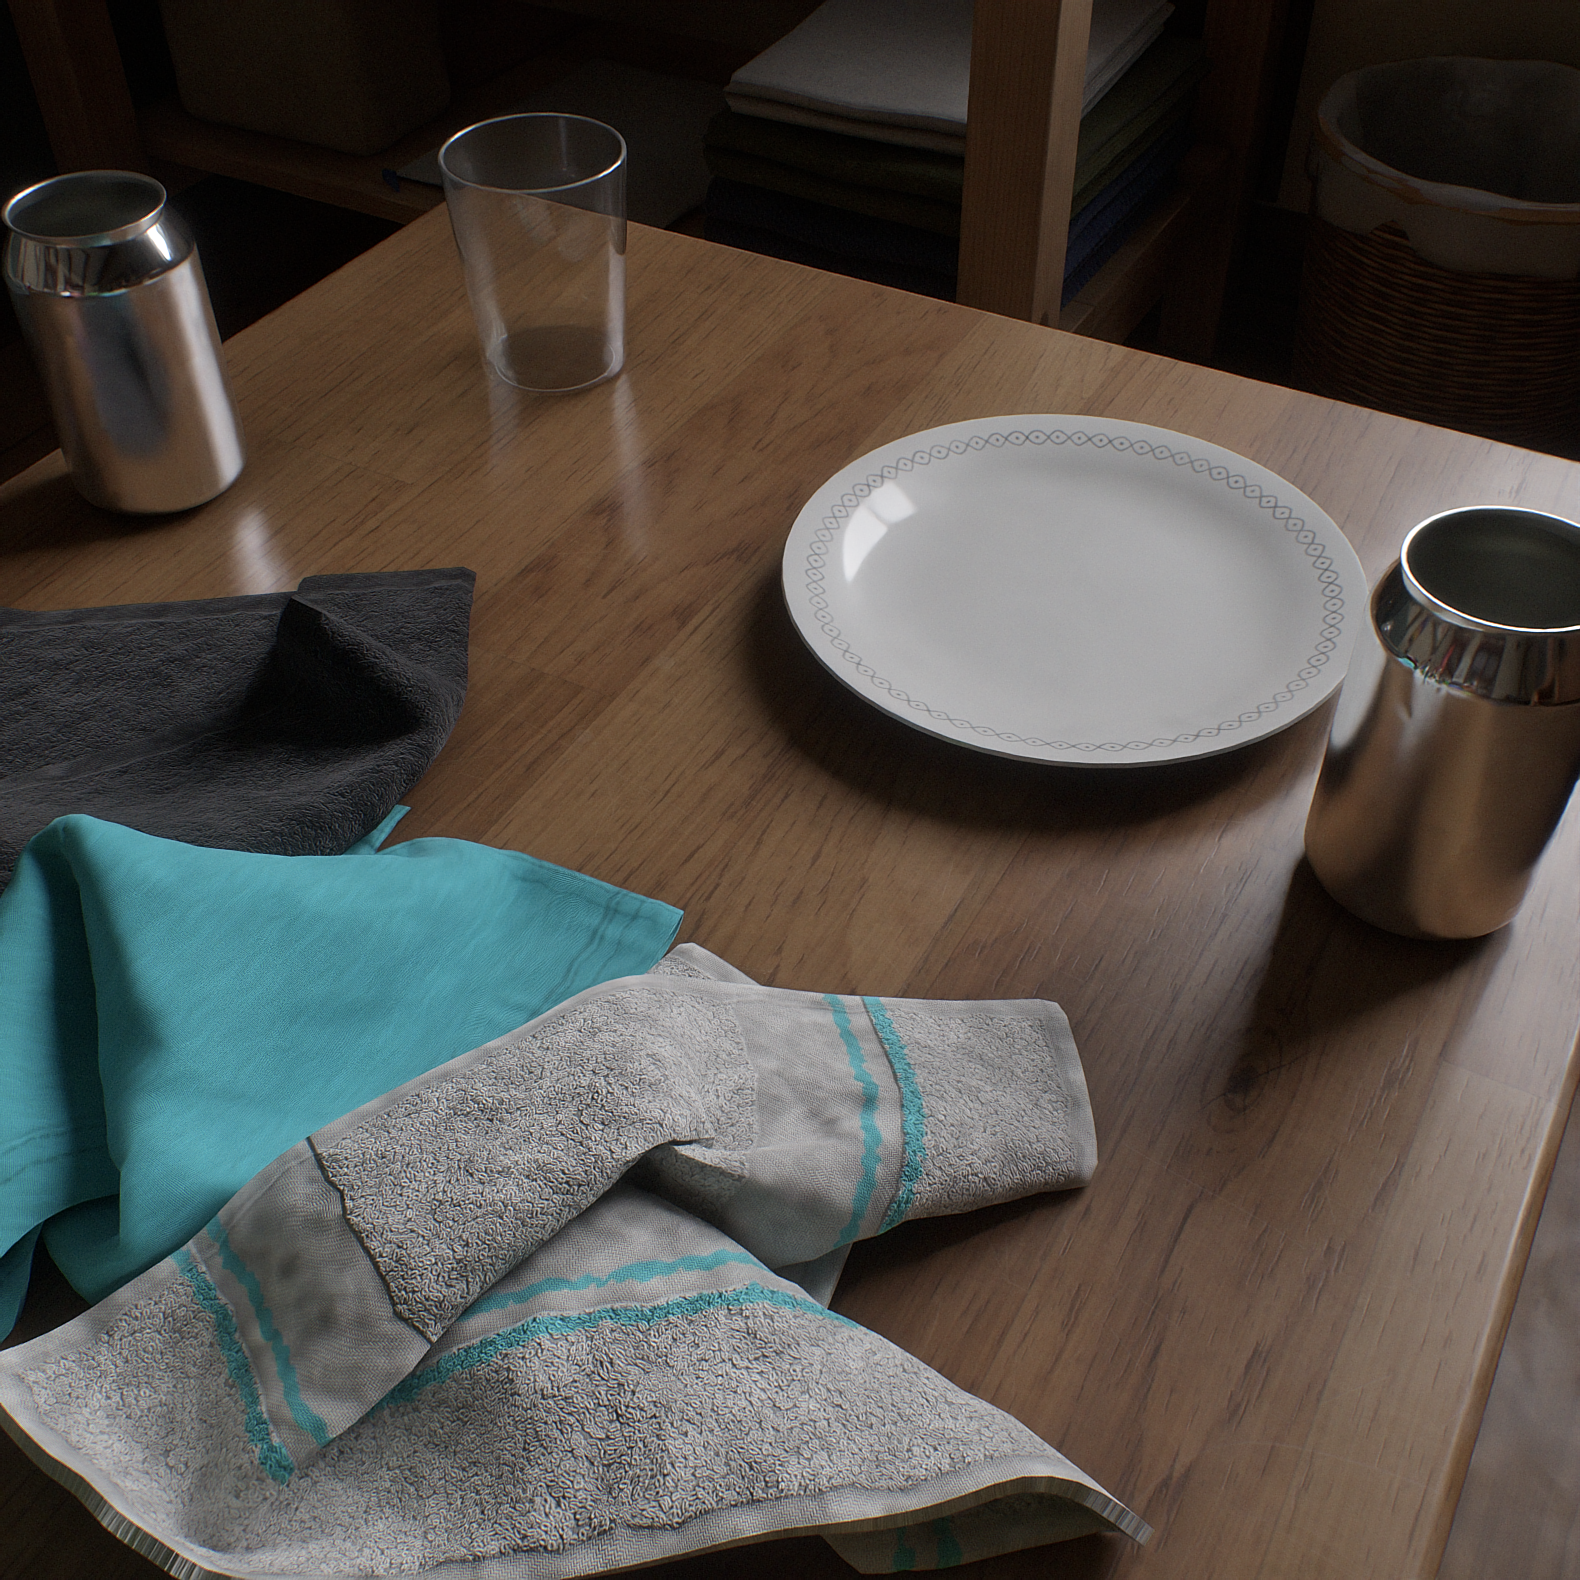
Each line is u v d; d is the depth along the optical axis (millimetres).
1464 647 438
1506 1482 852
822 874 530
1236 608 609
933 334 767
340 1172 414
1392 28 1433
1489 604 496
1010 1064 468
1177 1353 415
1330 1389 408
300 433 712
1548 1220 958
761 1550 382
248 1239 414
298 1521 382
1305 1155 455
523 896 518
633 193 1394
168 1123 426
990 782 559
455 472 691
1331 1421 402
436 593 620
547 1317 392
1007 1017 483
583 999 450
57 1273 433
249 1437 383
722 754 569
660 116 1548
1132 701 573
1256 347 1646
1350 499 672
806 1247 415
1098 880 527
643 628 618
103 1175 437
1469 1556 826
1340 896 506
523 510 671
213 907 456
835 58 1258
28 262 597
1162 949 507
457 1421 383
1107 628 602
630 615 623
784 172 1258
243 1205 420
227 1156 433
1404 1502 388
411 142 1516
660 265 815
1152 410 720
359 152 1488
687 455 698
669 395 731
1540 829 473
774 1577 378
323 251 1803
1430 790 463
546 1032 440
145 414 631
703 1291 395
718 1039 456
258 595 627
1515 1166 452
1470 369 1274
